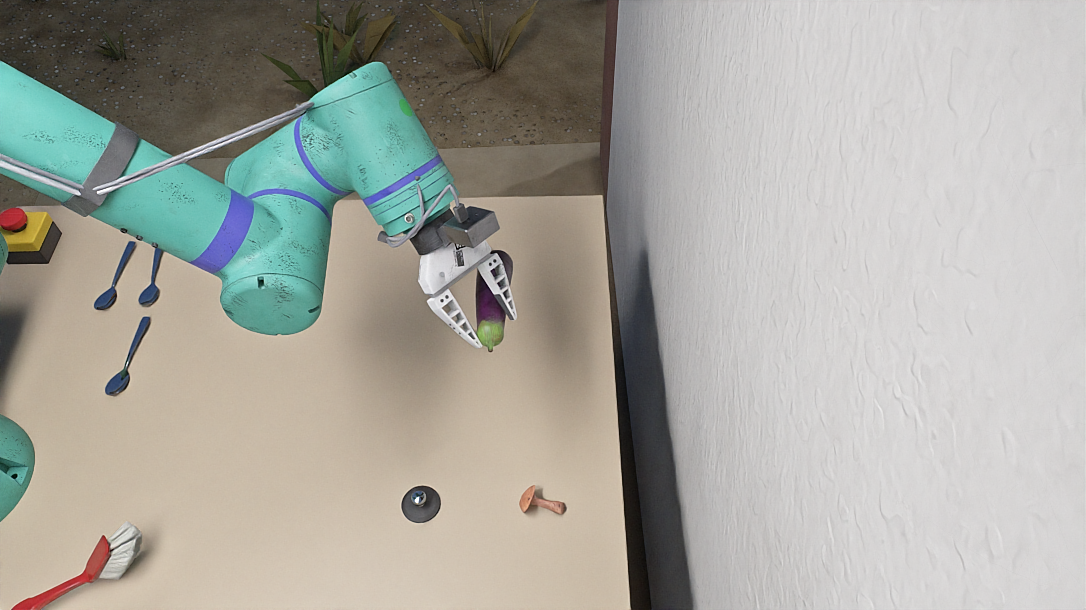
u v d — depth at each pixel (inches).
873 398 21.80
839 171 23.52
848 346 23.40
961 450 17.33
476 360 49.10
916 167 18.81
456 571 41.71
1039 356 14.49
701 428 45.52
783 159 28.68
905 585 20.33
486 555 42.16
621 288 85.10
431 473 44.89
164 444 46.28
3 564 42.44
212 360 49.51
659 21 53.87
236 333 50.64
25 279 53.52
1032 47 14.31
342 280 52.89
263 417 47.15
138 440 46.46
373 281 52.78
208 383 48.57
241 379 48.68
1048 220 14.07
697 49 42.30
